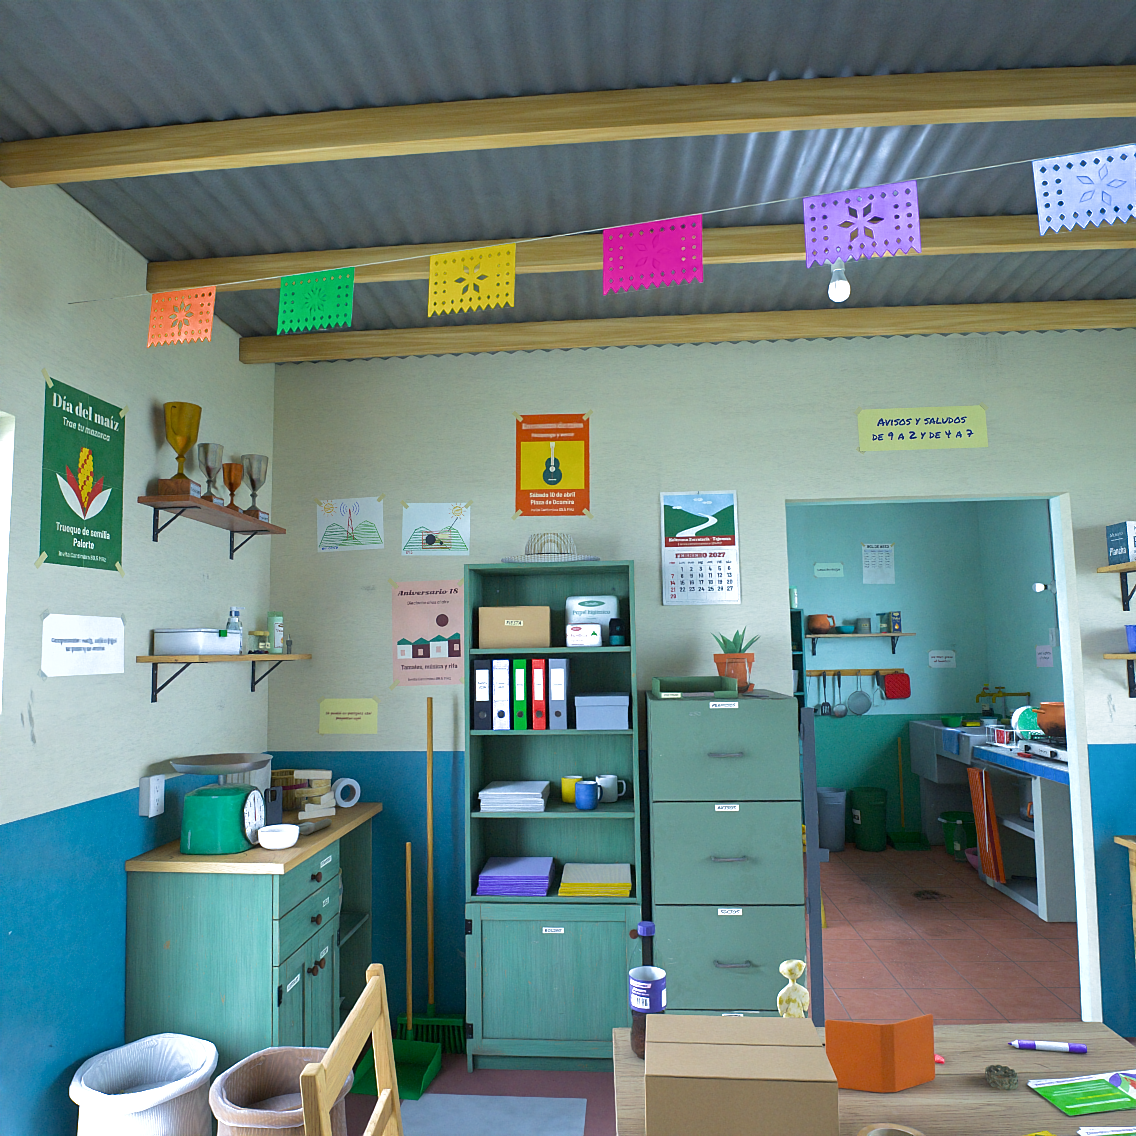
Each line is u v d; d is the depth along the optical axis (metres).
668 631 3.184
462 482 3.310
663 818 2.513
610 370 3.304
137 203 2.179
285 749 3.264
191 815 2.386
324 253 2.443
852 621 6.195
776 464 3.212
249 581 3.154
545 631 2.982
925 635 6.140
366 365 3.392
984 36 1.605
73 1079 1.959
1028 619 5.440
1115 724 3.012
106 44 1.600
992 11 1.545
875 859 5.530
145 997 2.275
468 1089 2.681
